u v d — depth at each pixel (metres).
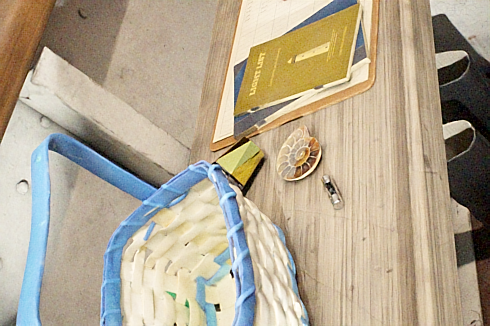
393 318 0.502
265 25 0.843
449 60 1.352
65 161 0.755
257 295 0.473
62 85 0.701
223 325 0.612
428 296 0.472
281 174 0.663
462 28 1.605
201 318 0.610
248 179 0.712
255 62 0.791
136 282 0.602
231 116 0.789
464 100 1.325
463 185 1.247
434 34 1.628
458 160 1.193
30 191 0.706
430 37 0.667
